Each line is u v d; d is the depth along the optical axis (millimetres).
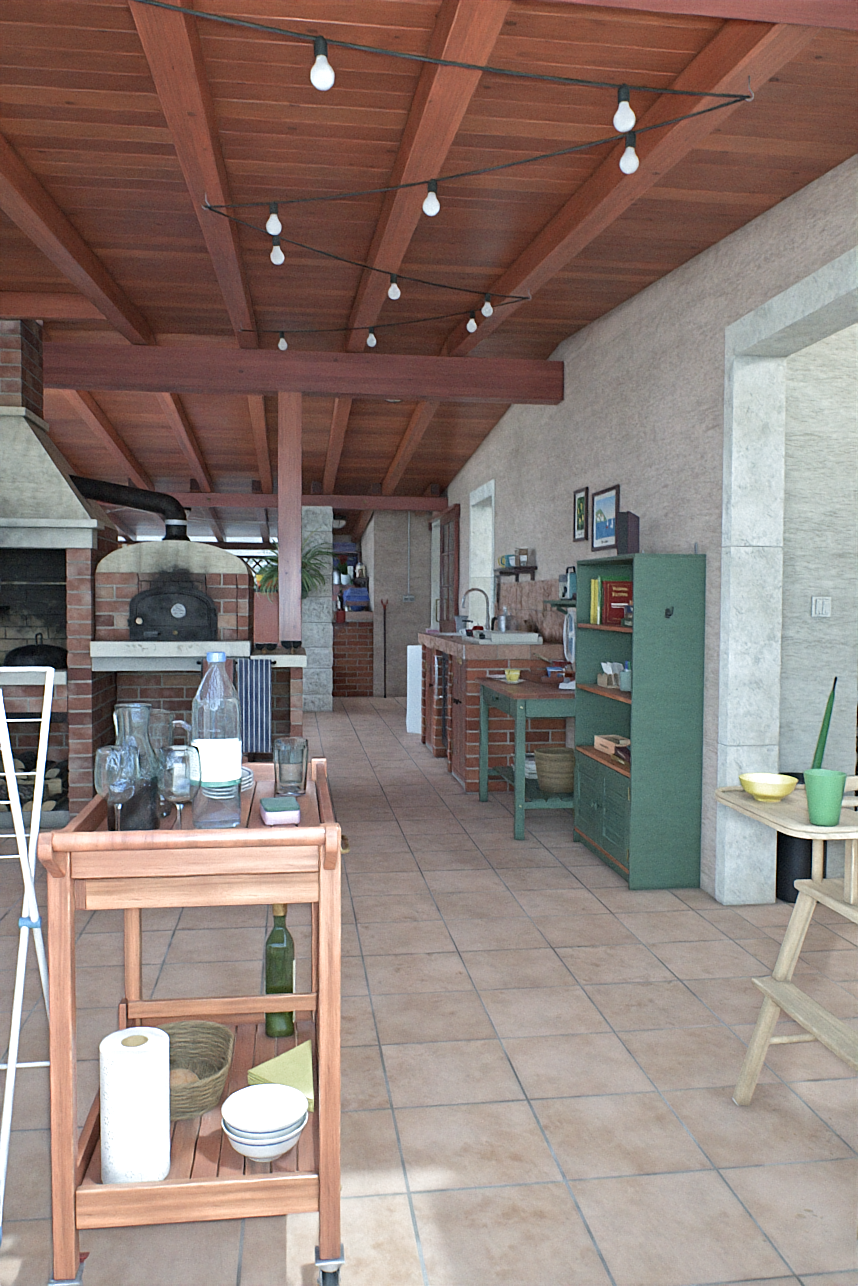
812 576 3912
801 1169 1979
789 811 1939
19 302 4819
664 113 2442
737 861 3703
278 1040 2118
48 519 4747
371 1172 1965
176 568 4987
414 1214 1830
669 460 4263
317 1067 1999
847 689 3952
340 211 3468
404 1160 2008
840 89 2410
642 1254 1719
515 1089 2304
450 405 7351
